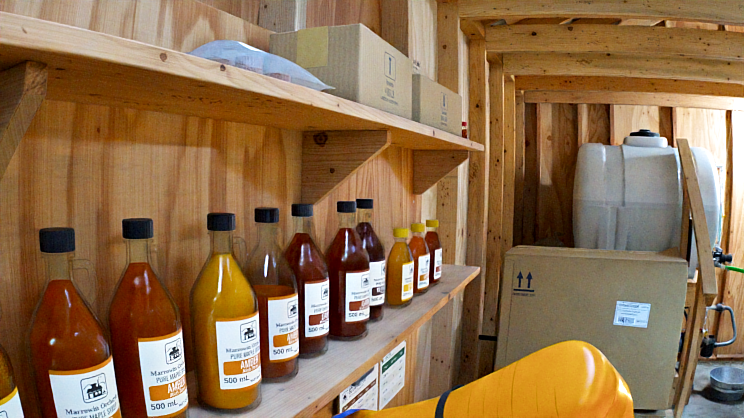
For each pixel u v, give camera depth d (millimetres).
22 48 233
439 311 2096
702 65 2603
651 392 1798
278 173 833
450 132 1175
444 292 1155
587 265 1939
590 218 3306
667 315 1791
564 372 378
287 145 854
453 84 2028
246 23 725
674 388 2542
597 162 3363
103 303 506
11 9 369
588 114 4229
